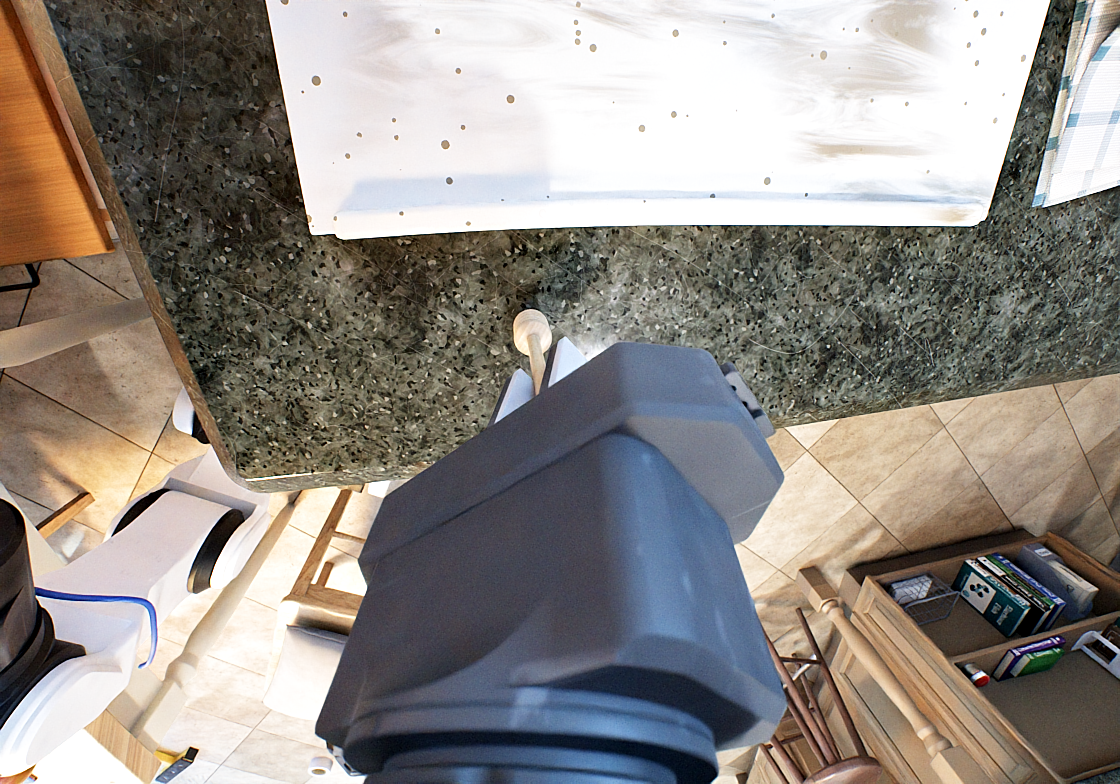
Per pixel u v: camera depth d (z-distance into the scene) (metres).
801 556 1.726
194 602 1.469
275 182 0.201
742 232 0.238
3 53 0.478
